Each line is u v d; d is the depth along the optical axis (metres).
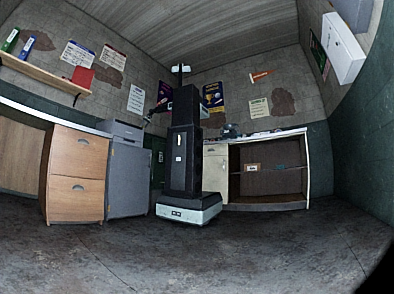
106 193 1.110
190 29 2.147
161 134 2.652
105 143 1.132
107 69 2.001
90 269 0.368
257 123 2.164
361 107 0.590
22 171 0.932
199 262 0.544
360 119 0.617
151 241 0.790
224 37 2.230
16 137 0.956
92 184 0.962
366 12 0.216
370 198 0.318
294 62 1.983
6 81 0.916
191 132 1.361
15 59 0.853
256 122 2.178
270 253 0.499
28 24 1.086
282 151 1.792
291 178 1.586
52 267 0.270
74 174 0.876
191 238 0.863
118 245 0.667
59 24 1.437
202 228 1.055
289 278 0.241
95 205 0.928
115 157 1.239
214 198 1.343
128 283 0.340
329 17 0.616
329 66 1.094
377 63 0.301
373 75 0.372
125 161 1.310
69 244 0.512
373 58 0.330
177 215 1.159
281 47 2.186
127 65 2.310
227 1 1.613
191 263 0.538
